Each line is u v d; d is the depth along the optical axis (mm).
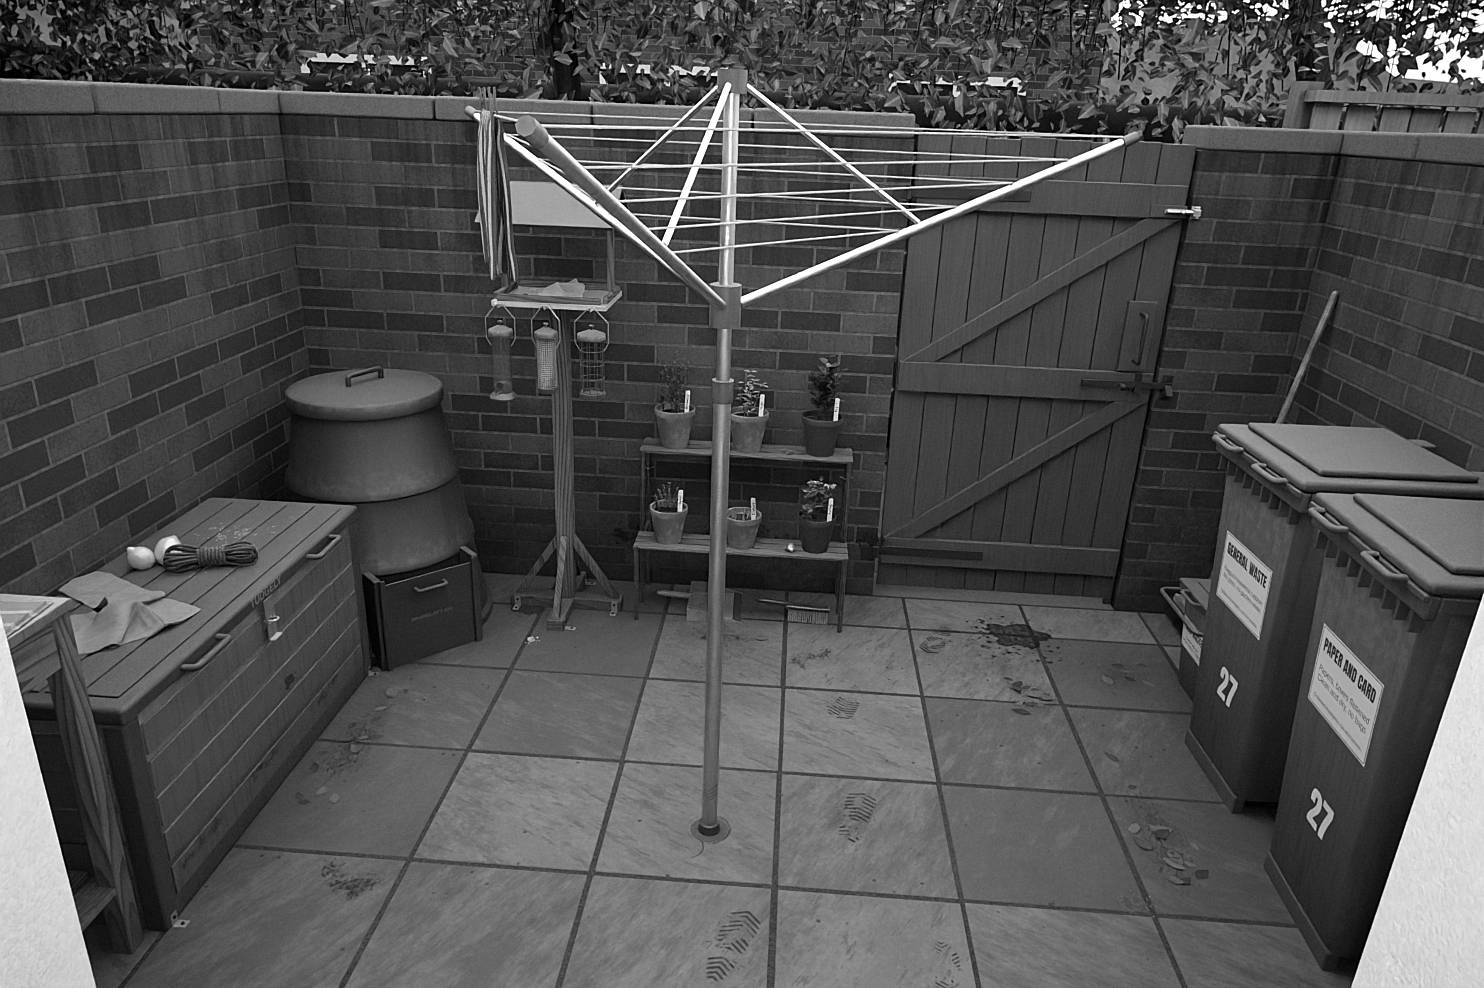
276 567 2688
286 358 3615
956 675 3429
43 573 2484
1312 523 2321
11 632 1799
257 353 3418
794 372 3676
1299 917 2389
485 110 2194
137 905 2240
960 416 3721
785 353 3653
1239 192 3358
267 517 2990
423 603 3347
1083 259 3474
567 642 3545
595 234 3546
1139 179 3388
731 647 3553
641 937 2298
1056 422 3705
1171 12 4847
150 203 2813
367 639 3272
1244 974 2259
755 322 3620
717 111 1908
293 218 3596
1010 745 3055
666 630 3651
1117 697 3334
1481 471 2544
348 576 3104
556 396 3491
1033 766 2960
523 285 3526
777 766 2917
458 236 3580
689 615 3719
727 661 3461
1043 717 3205
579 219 3149
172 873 2273
